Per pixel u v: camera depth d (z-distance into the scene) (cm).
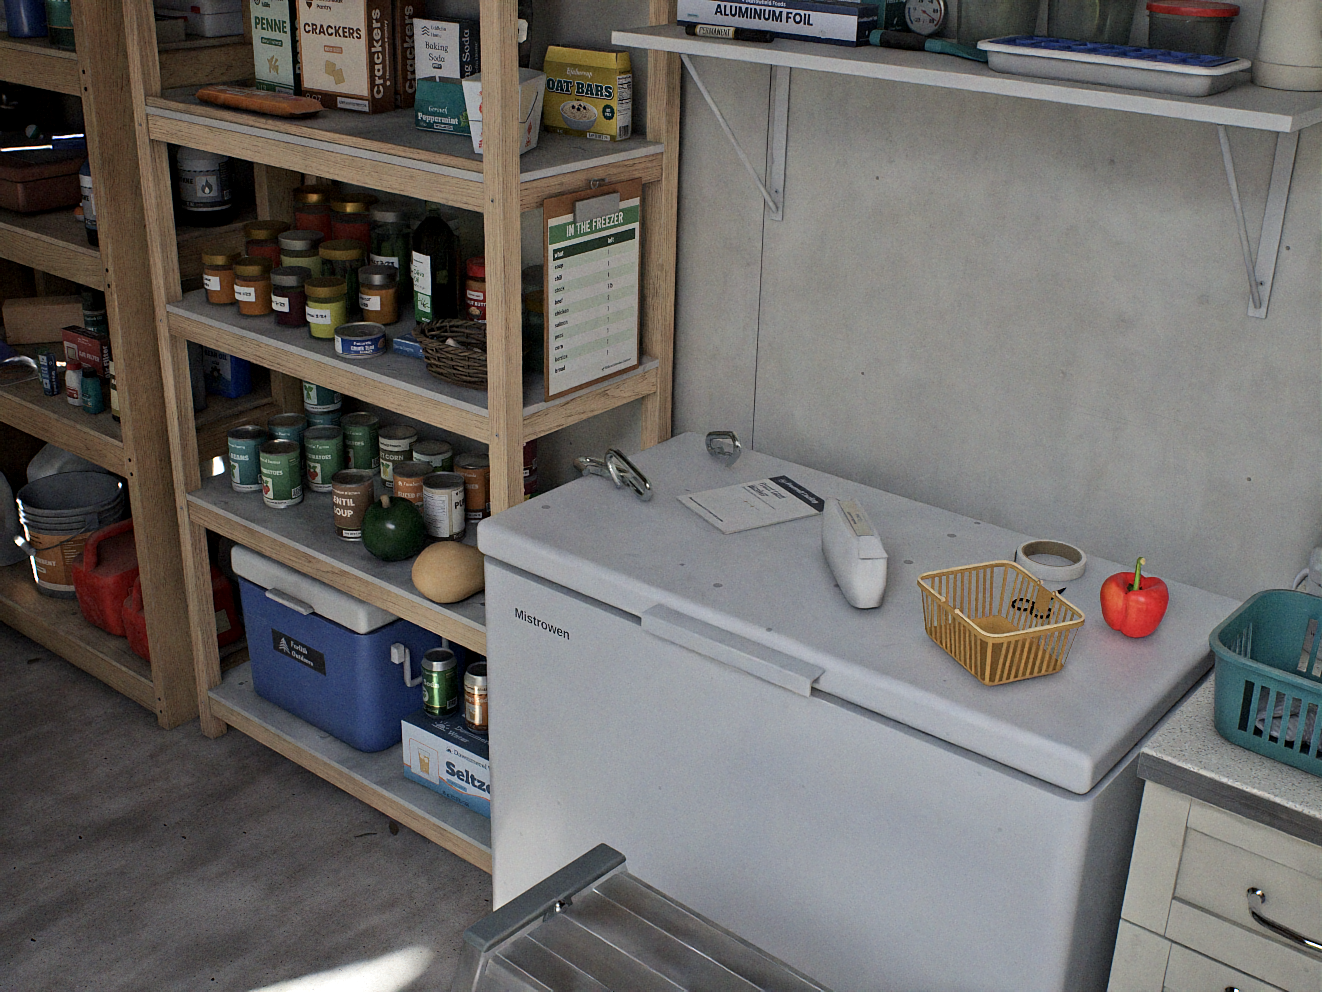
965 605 197.6
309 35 265.1
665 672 203.5
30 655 350.0
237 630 337.2
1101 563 209.9
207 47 288.1
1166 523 215.2
